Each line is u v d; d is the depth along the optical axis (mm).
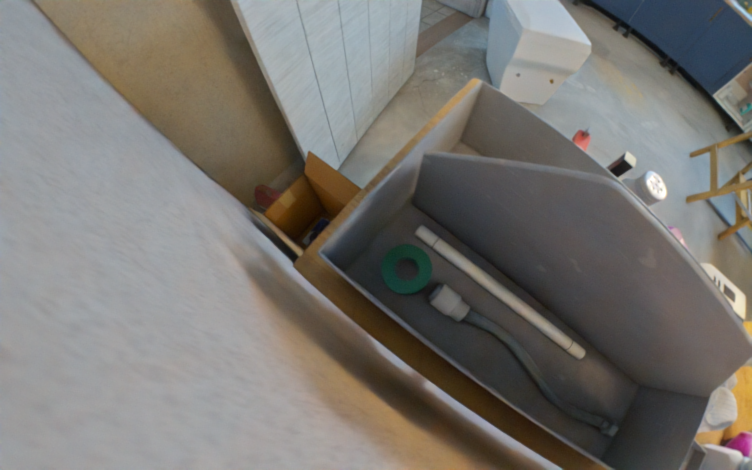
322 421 97
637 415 220
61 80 122
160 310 75
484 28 1549
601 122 1322
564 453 231
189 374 63
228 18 510
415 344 274
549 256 201
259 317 153
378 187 207
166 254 114
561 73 1080
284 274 380
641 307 155
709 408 200
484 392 258
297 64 586
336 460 77
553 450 233
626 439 209
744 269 1045
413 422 178
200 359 73
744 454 151
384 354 410
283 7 438
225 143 793
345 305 286
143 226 112
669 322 139
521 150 286
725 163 1326
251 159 949
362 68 874
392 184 230
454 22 1554
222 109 697
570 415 235
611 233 134
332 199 828
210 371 72
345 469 74
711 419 194
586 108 1350
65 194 64
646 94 1461
